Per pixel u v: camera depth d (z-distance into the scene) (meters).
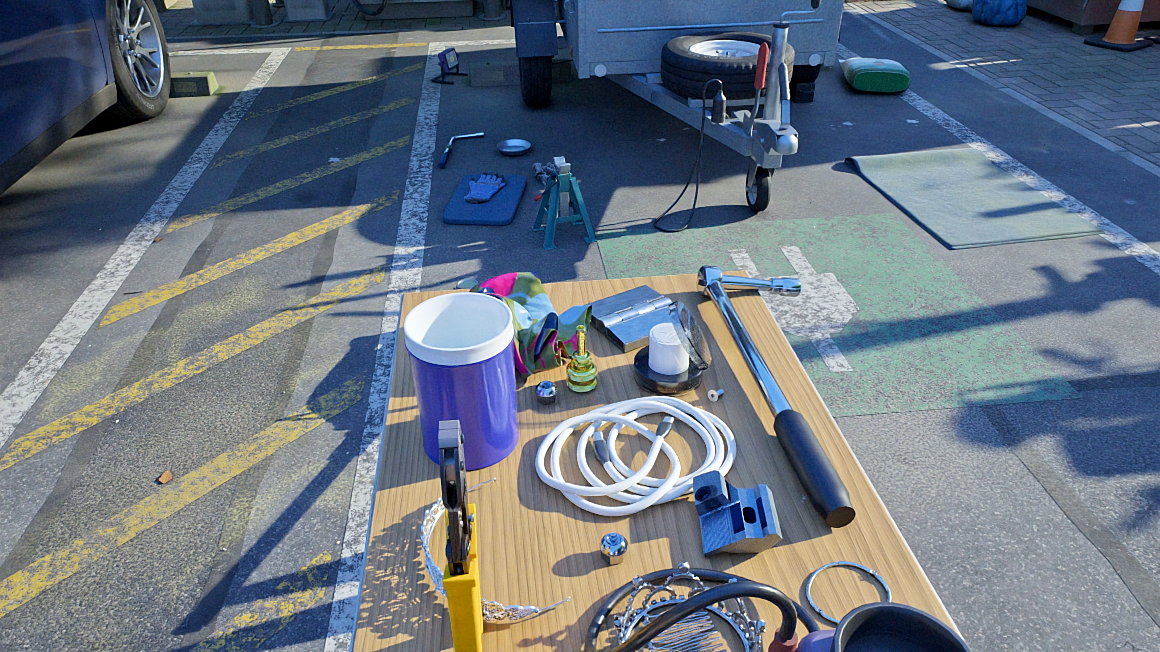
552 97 4.211
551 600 0.653
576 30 3.289
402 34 5.371
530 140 3.690
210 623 1.546
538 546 0.700
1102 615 1.535
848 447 0.801
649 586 0.630
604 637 0.624
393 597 0.658
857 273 2.620
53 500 1.827
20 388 2.176
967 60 4.625
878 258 2.702
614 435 0.809
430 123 3.899
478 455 0.772
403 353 0.948
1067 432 1.964
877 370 2.181
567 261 2.723
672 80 2.966
